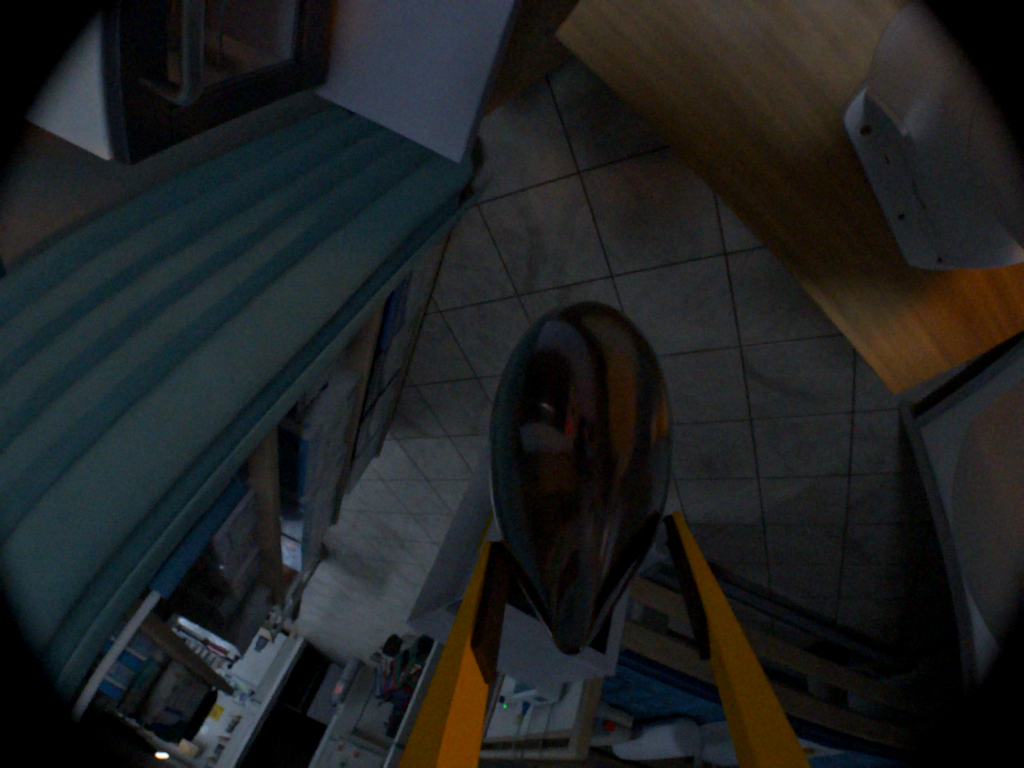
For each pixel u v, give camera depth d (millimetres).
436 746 68
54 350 450
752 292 1325
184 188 705
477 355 1815
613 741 1919
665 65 345
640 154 1177
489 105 501
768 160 367
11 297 488
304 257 642
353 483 2074
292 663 6578
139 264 581
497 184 1343
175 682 1059
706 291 1367
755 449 1708
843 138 337
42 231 559
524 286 1544
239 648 1507
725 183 389
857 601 2144
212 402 511
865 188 355
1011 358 1066
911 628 2174
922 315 403
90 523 393
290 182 749
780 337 1388
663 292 1411
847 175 353
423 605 1428
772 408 1565
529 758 1580
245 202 727
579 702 1454
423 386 2035
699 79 344
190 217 642
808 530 1910
